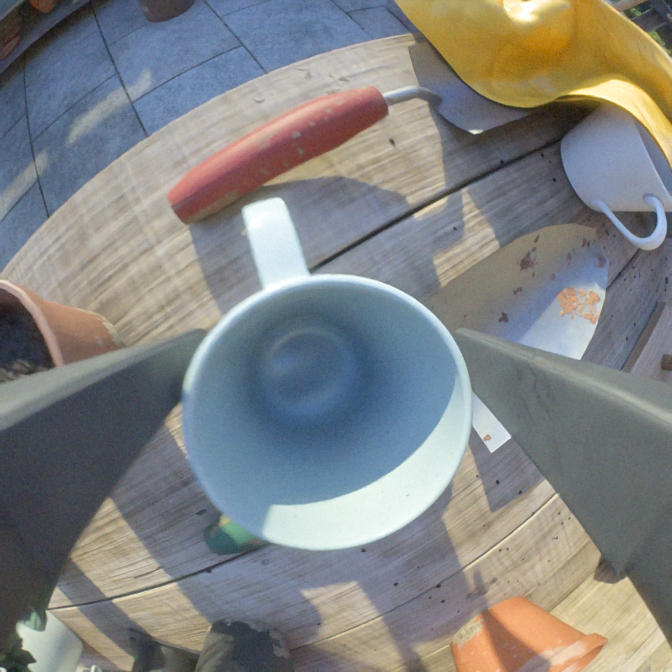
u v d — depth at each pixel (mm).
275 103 164
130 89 891
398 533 193
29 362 92
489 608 217
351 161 173
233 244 168
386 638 203
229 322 78
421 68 162
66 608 158
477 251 188
